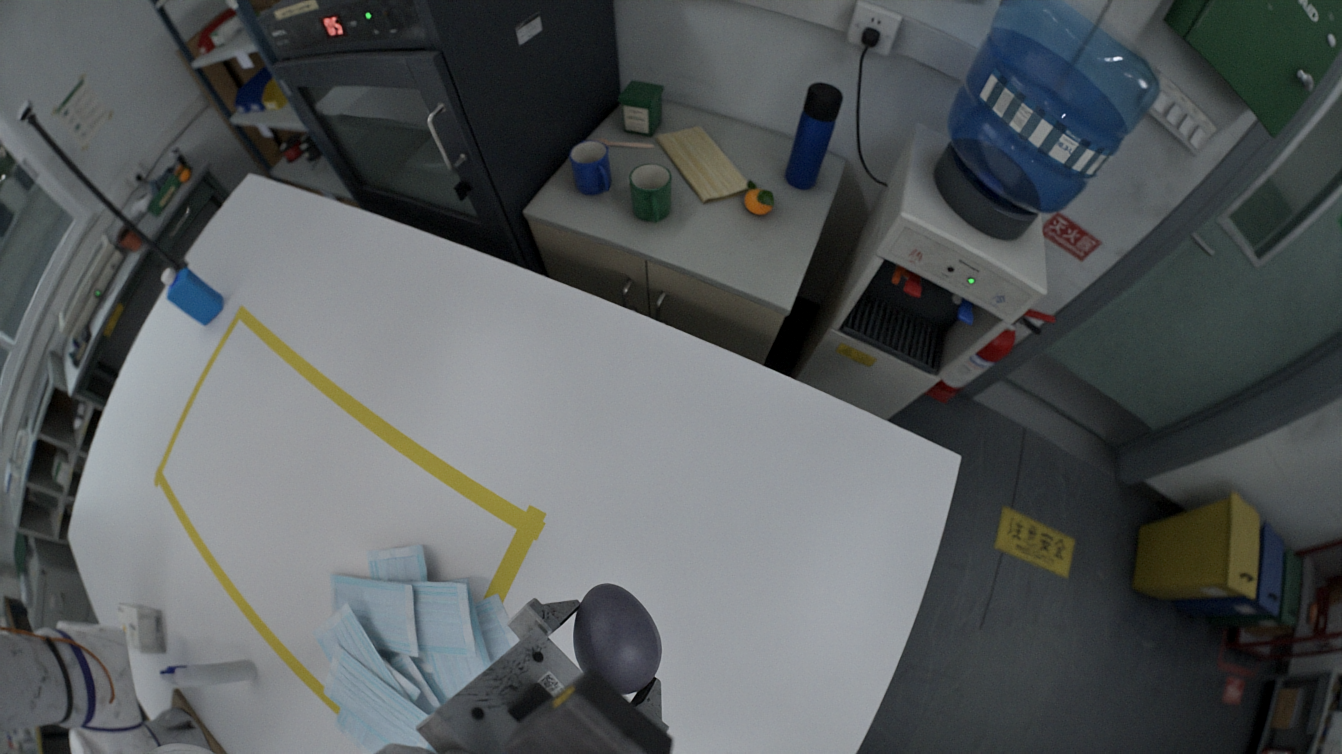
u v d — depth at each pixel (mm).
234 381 625
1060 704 1091
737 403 624
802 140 799
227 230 780
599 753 114
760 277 827
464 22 500
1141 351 1026
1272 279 466
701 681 492
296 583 506
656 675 494
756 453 599
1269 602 612
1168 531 1136
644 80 1014
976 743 1078
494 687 182
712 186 901
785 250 852
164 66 793
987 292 681
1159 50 323
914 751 1092
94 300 803
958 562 1337
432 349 649
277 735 404
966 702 1145
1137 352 1042
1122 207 636
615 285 1010
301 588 504
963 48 578
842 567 544
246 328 668
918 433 1509
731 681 491
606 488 580
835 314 996
